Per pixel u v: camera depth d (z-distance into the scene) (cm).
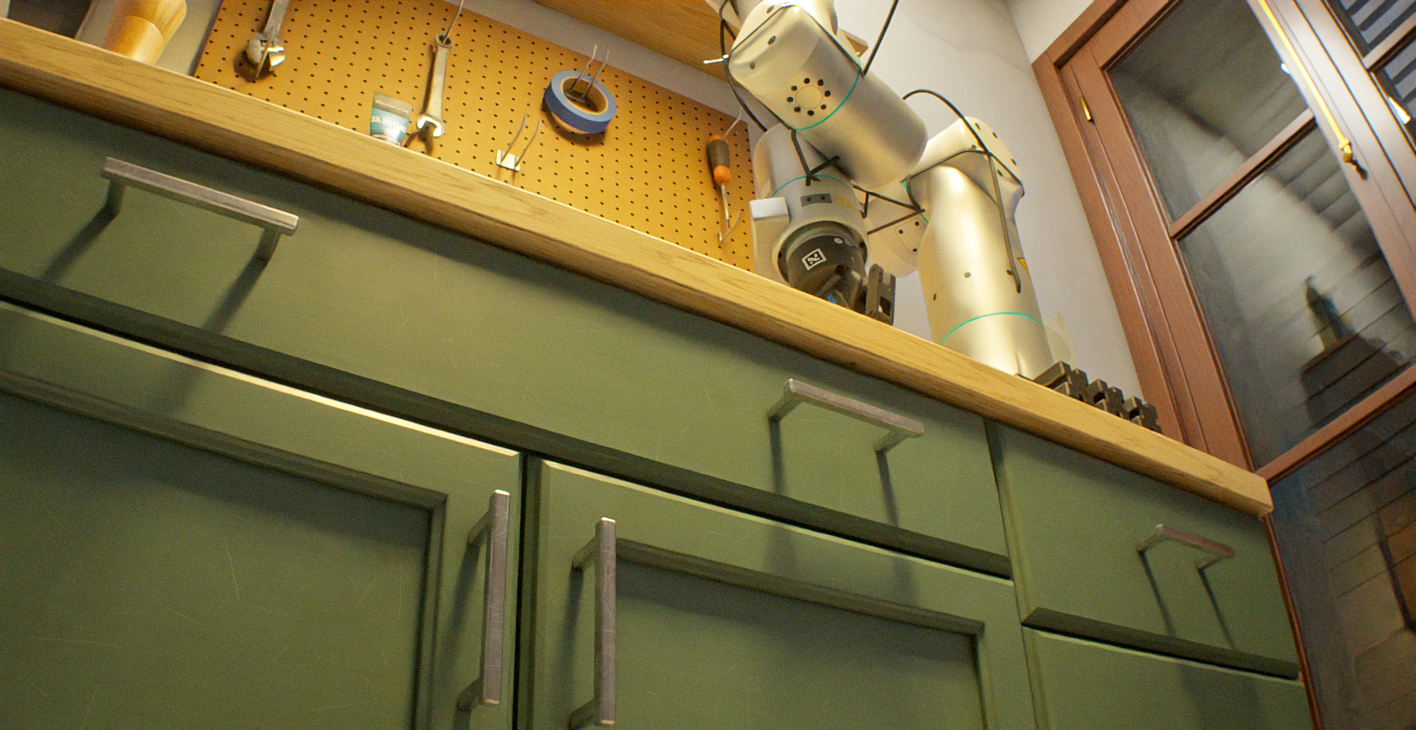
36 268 58.9
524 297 75.5
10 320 56.6
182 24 152.1
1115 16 262.5
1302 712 96.5
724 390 79.9
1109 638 88.1
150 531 55.9
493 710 59.1
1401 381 169.8
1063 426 96.7
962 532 84.4
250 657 55.2
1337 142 192.7
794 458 79.8
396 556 62.3
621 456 72.6
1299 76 204.5
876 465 83.5
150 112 67.3
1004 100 265.9
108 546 54.3
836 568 76.2
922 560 80.9
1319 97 197.9
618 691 64.5
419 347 69.3
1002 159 131.5
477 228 76.6
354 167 72.6
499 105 171.2
